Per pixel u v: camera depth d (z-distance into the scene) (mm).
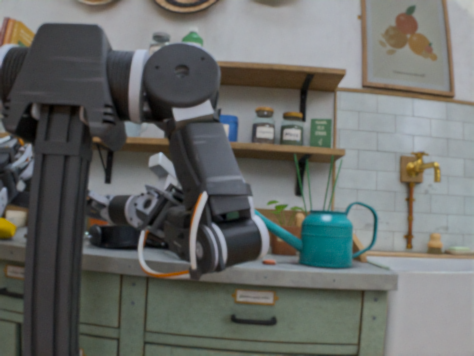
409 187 1344
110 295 767
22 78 427
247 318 755
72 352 456
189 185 443
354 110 1377
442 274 838
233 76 1308
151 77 454
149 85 450
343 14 1427
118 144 512
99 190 1387
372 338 743
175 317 759
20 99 425
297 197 1364
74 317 466
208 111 459
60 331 432
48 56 434
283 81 1323
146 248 948
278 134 1388
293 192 1366
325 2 1433
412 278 840
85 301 767
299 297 756
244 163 1381
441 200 1336
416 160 1331
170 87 452
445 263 1185
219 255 404
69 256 442
